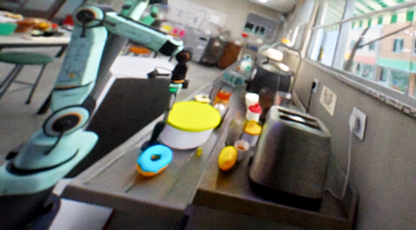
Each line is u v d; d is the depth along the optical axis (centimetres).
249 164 55.7
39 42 131.4
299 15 325.8
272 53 265.9
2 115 141.2
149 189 46.2
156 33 51.1
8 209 36.1
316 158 55.5
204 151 66.1
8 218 36.1
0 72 191.2
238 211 46.4
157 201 44.0
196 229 43.9
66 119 41.7
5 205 36.0
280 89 122.2
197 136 66.1
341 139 72.3
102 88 100.0
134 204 42.7
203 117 73.1
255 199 48.0
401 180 43.3
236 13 621.9
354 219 52.6
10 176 36.3
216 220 45.1
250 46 564.4
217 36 543.1
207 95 117.3
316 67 132.5
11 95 164.6
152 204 43.3
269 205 48.0
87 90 45.0
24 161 37.9
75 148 44.1
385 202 45.3
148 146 58.7
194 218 44.3
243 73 217.8
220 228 44.9
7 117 140.9
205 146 68.9
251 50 600.2
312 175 54.1
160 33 52.7
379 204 46.7
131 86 109.5
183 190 48.9
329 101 93.1
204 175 50.1
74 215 46.5
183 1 593.9
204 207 45.3
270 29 634.1
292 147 55.1
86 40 44.5
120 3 554.1
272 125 56.9
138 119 115.2
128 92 108.6
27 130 135.6
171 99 52.4
